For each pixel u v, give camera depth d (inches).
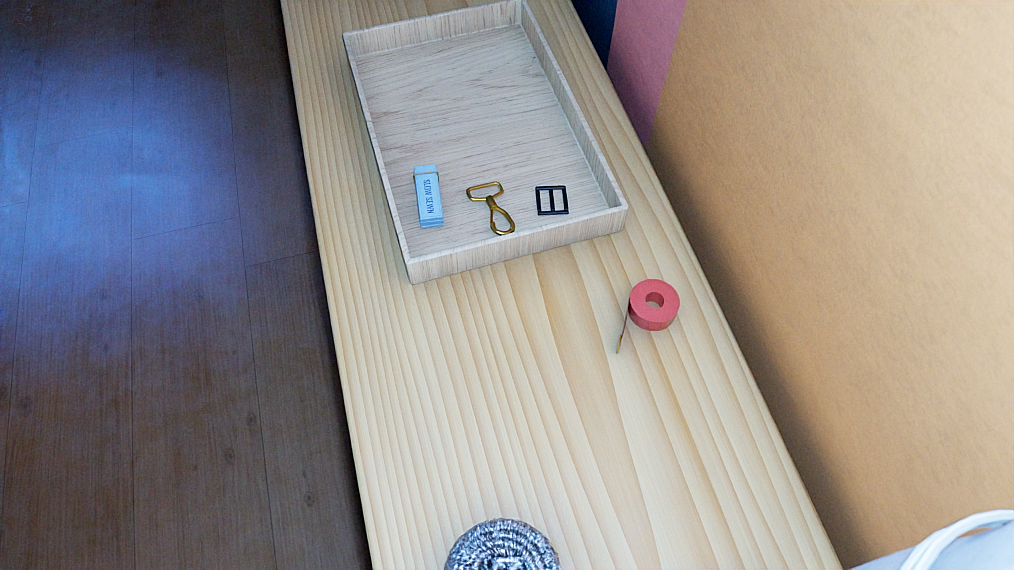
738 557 19.78
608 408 22.05
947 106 13.42
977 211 13.30
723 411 21.98
